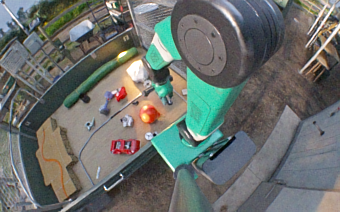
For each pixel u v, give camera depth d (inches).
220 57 3.50
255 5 2.47
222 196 47.14
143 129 42.23
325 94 64.45
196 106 8.92
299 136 49.30
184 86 48.58
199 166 16.02
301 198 19.13
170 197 49.01
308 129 44.50
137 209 46.57
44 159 33.38
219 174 12.46
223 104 6.68
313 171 24.44
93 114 45.84
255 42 2.58
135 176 53.99
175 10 3.66
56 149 35.55
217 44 3.26
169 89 19.11
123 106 46.50
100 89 50.93
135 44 58.79
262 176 48.69
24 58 44.98
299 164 35.09
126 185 52.05
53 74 91.76
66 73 42.06
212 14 2.69
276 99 66.32
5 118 76.12
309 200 15.67
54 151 35.19
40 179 28.66
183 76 49.44
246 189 47.10
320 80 67.34
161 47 7.69
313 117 45.40
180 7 3.37
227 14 2.38
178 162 20.13
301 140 45.22
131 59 57.31
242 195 46.05
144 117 38.43
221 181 12.09
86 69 48.76
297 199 20.32
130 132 41.99
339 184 10.39
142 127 42.55
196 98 8.06
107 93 45.23
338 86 66.72
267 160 51.83
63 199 27.11
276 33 3.02
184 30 4.00
